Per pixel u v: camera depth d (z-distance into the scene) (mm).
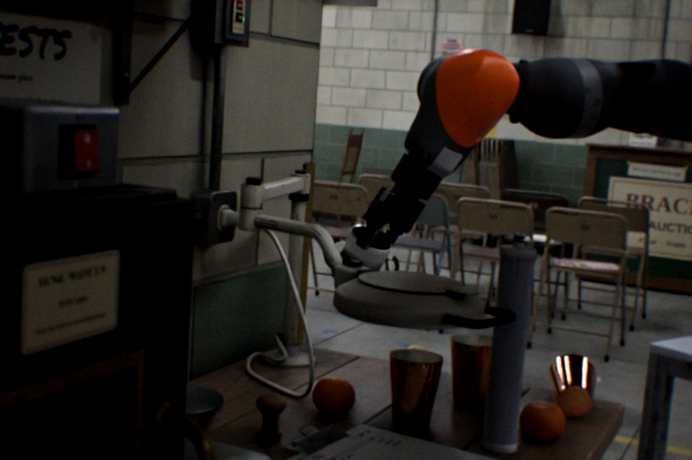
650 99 1716
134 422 657
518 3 9425
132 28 1391
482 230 5912
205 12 1520
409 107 10446
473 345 1573
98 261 604
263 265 1843
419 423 1471
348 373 1748
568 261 5934
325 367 1776
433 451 1373
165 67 1488
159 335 674
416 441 1409
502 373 1386
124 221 623
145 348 656
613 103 1659
